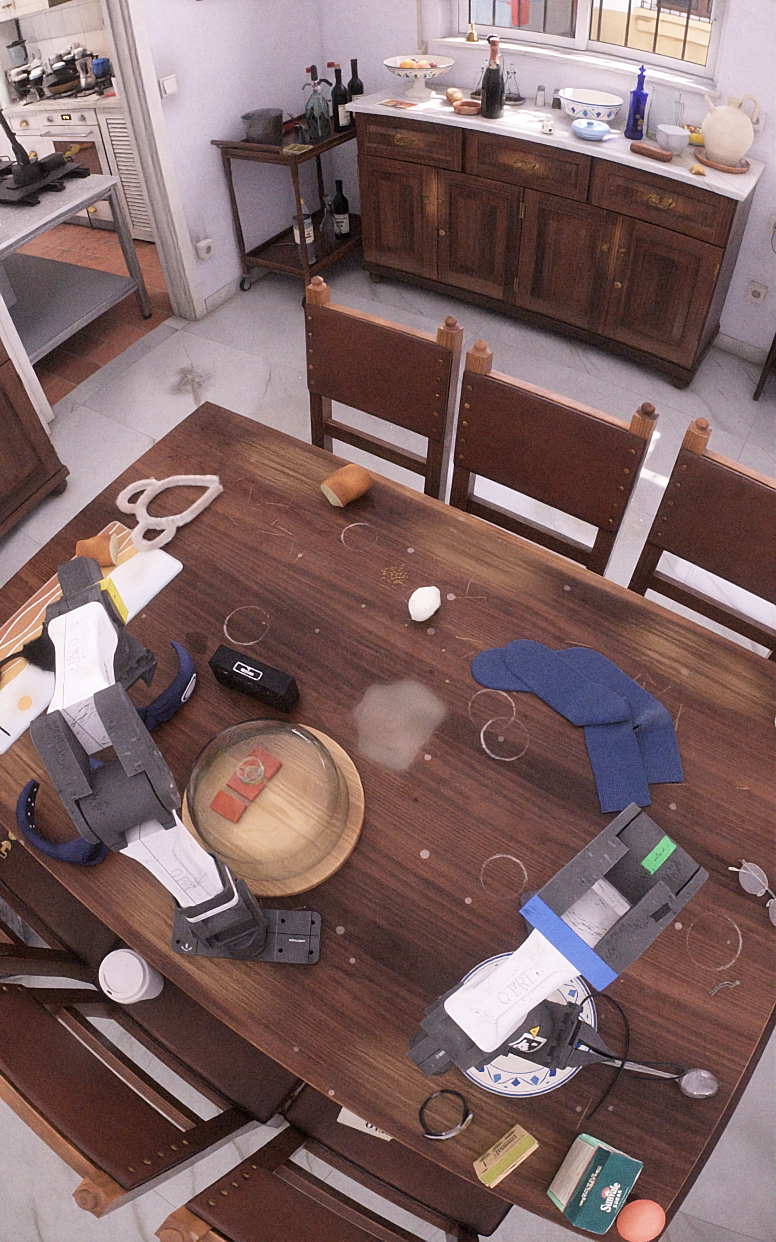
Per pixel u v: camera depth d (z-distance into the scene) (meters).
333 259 2.984
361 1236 0.644
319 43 2.641
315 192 3.225
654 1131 0.692
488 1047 0.557
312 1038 0.783
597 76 2.201
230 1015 0.798
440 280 2.881
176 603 1.169
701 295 2.257
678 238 2.144
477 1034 0.563
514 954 0.536
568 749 1.003
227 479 1.333
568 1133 0.701
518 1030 0.661
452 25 2.389
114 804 0.560
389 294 3.070
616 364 2.738
